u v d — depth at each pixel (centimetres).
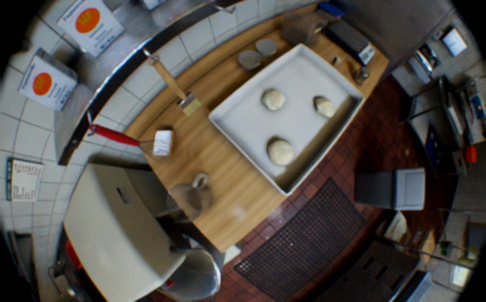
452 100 57.7
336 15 69.8
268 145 65.4
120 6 19.2
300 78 70.2
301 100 68.2
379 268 83.3
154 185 85.2
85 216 38.1
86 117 17.7
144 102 59.6
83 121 17.5
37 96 9.1
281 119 67.0
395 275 61.2
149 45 19.0
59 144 16.2
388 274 68.8
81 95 17.5
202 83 72.5
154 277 35.2
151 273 35.6
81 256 34.7
